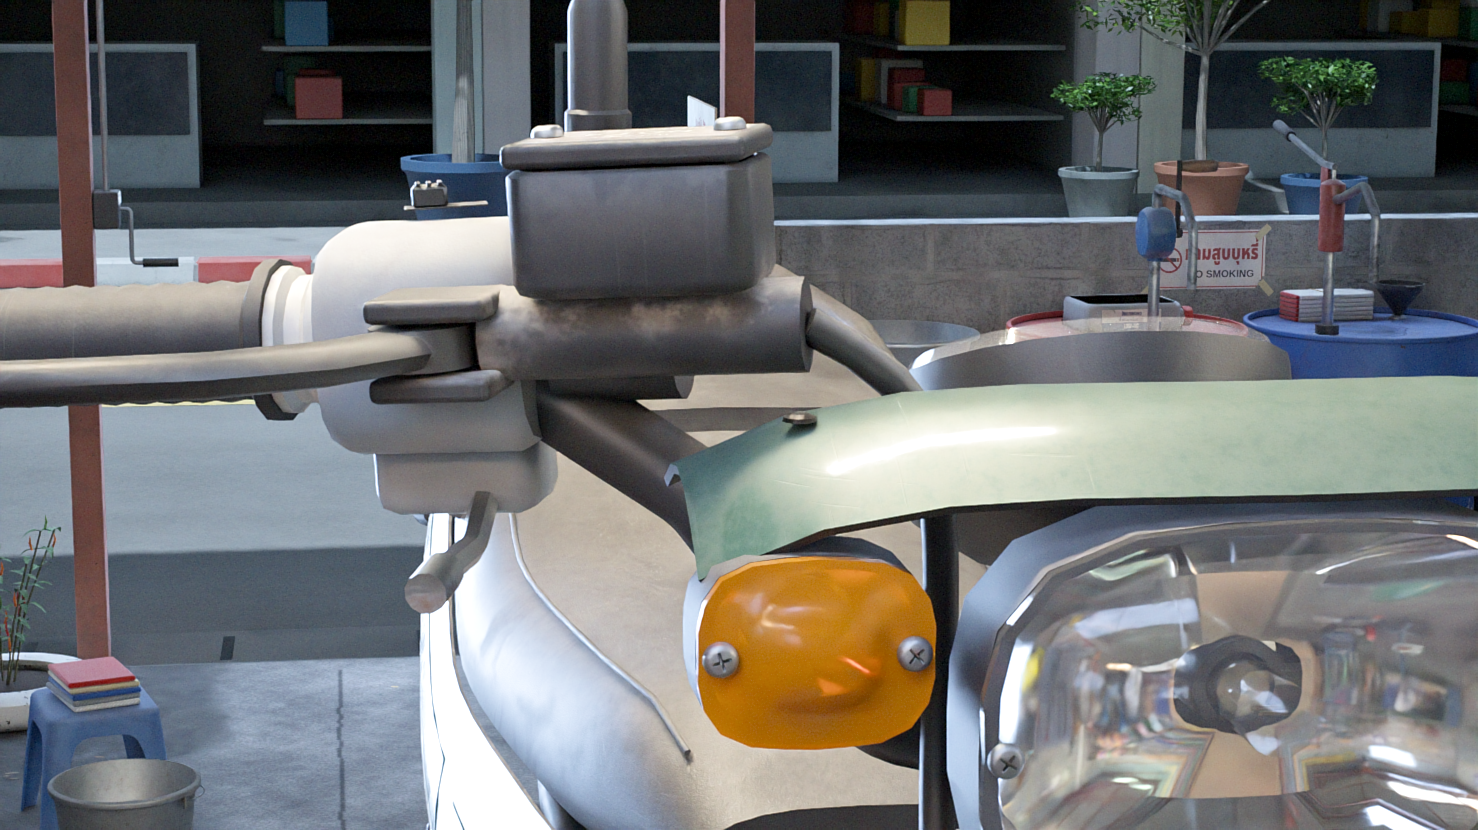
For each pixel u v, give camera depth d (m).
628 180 0.625
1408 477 0.586
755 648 0.581
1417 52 17.762
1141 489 0.578
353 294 0.666
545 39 20.212
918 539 1.388
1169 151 16.726
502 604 1.325
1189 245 6.073
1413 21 19.705
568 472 1.442
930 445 0.592
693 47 17.083
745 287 0.628
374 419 0.671
